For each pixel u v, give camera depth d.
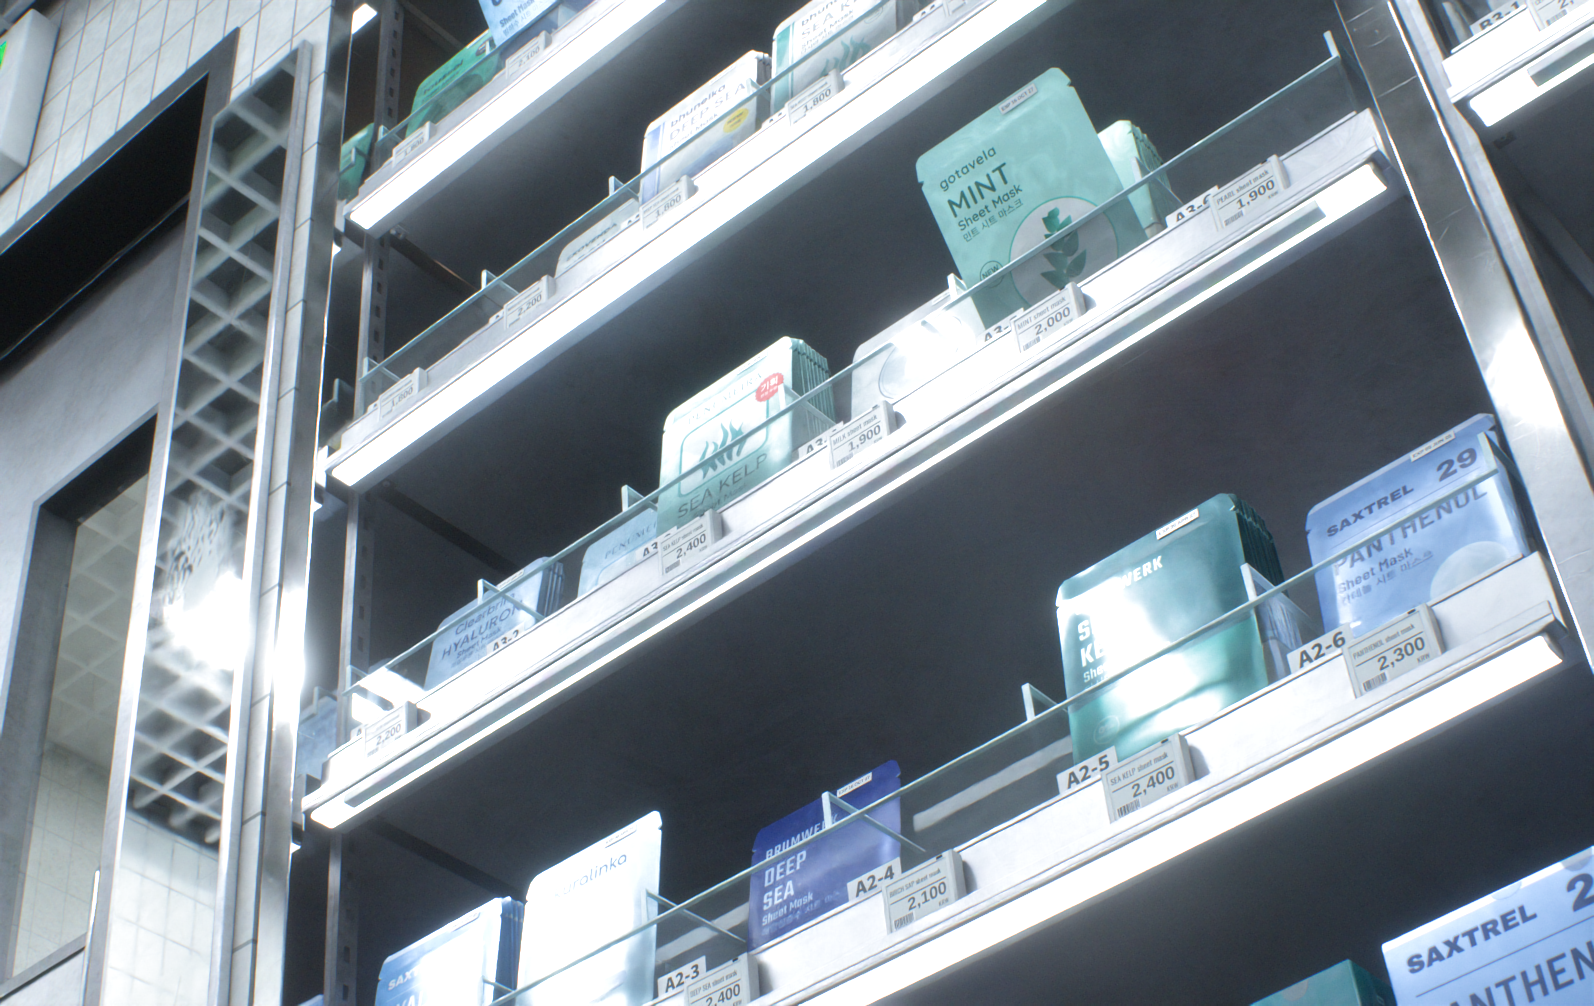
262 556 1.805
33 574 2.347
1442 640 1.061
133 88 2.523
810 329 1.779
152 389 2.356
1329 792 1.150
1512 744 1.133
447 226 2.067
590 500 1.905
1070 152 1.407
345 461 1.803
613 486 1.895
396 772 1.553
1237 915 1.233
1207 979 1.284
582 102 1.975
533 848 1.707
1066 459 1.430
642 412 1.833
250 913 1.580
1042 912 1.144
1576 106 1.245
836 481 1.389
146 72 2.520
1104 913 1.219
